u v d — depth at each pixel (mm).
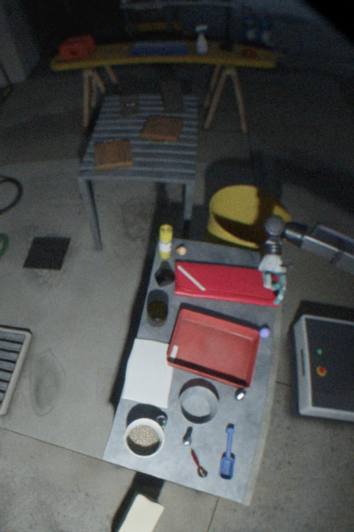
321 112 1264
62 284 1964
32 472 1777
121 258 1829
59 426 1771
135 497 1213
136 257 1788
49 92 2585
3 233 2281
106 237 1905
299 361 1144
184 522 1387
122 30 2486
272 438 1279
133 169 1255
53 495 1698
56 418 1789
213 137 1695
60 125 2360
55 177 2212
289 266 682
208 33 1902
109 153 1282
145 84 2083
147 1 1452
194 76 1870
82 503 1623
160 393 1007
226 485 860
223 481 866
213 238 1139
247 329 880
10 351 1999
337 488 1069
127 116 1351
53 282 1995
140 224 1821
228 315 956
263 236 1166
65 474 1697
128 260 1806
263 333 866
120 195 1929
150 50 1325
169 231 961
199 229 1642
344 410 954
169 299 1060
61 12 3324
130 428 970
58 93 2521
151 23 2124
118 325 1751
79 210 2042
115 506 1549
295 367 1199
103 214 1953
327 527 1054
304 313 1289
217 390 931
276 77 1477
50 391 1840
